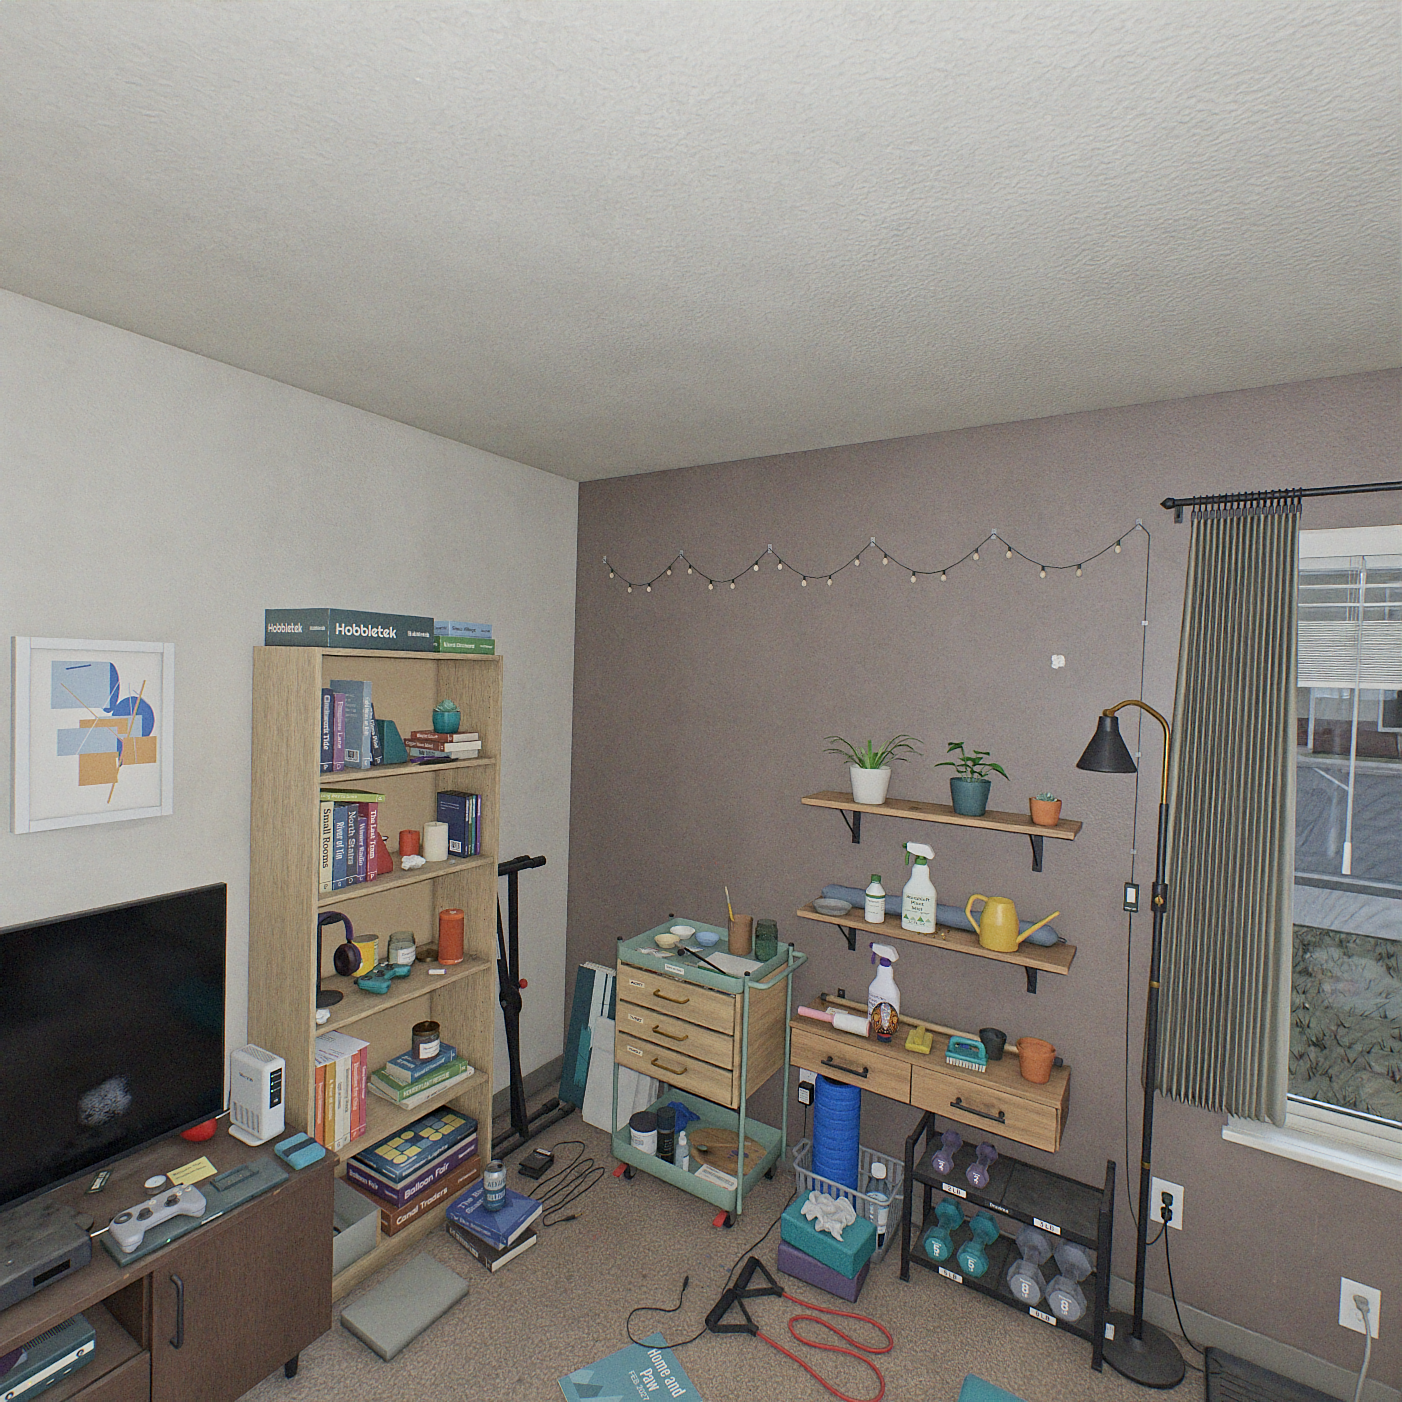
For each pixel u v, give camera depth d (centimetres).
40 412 164.1
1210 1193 195.3
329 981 219.8
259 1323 165.8
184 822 191.4
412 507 243.5
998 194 116.9
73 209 128.8
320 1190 176.6
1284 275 137.3
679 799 283.4
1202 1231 196.3
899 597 237.8
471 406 221.5
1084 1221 195.3
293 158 113.8
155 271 148.8
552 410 222.7
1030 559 217.2
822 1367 185.8
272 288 154.2
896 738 238.7
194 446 189.7
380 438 232.9
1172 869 195.7
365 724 204.4
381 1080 225.1
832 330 165.0
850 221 125.1
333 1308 198.2
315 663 185.9
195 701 192.4
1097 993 208.9
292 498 210.9
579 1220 232.5
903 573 237.1
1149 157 107.6
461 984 246.3
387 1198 218.0
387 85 98.7
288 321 169.2
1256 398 188.8
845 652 247.6
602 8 86.1
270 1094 182.4
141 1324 148.6
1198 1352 193.4
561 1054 315.0
